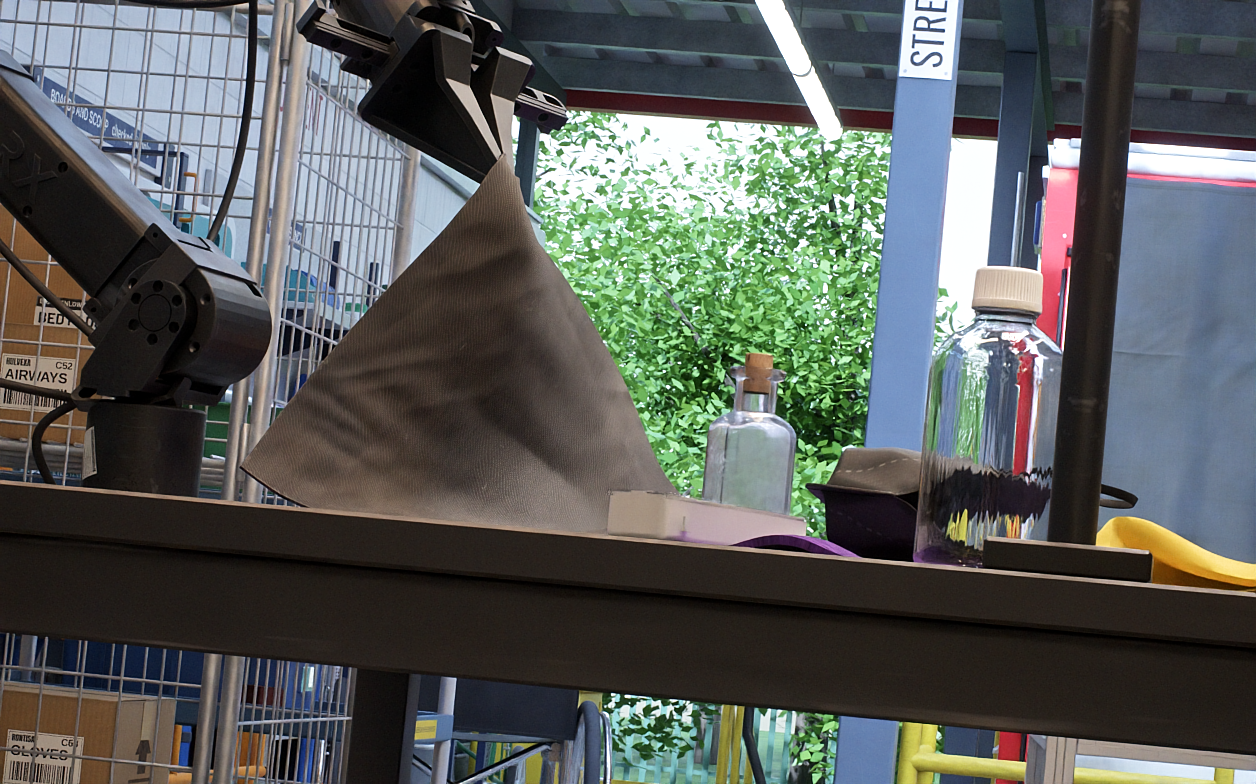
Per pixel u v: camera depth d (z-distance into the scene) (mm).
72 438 4061
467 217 1526
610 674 1173
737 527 1406
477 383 1526
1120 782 6760
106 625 1206
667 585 1163
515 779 11956
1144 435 4183
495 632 1182
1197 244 4186
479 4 13226
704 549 1162
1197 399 4174
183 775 6182
